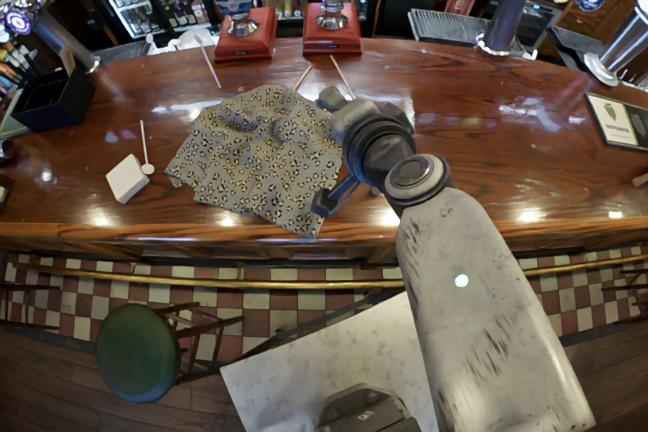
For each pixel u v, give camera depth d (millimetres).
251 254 1314
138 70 709
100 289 1480
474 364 96
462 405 88
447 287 126
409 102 663
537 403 73
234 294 1502
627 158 638
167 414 1269
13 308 1393
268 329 1447
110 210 570
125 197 567
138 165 584
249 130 612
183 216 567
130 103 668
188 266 1550
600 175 614
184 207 573
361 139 241
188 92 673
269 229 561
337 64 700
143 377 688
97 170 603
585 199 590
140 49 782
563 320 1439
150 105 663
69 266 1516
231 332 1436
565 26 1703
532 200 586
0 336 1316
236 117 585
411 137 250
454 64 713
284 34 2093
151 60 720
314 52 701
